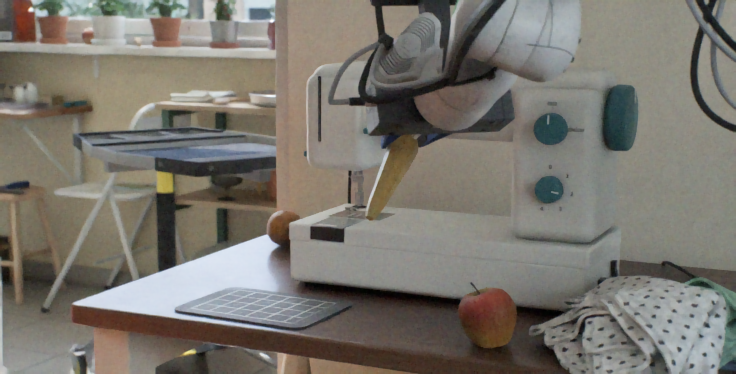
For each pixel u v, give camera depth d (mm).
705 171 1603
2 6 4563
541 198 1331
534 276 1339
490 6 903
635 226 1655
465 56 943
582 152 1318
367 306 1381
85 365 3437
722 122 1070
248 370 3544
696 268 1599
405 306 1382
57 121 4592
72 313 1390
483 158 1737
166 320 1332
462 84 987
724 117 1582
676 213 1628
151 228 4472
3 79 4675
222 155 3094
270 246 1730
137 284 1489
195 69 4285
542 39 915
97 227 4582
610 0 1624
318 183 1863
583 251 1311
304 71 1845
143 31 4424
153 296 1427
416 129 1132
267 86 4164
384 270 1421
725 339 1161
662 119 1617
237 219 4300
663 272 1573
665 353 1077
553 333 1192
